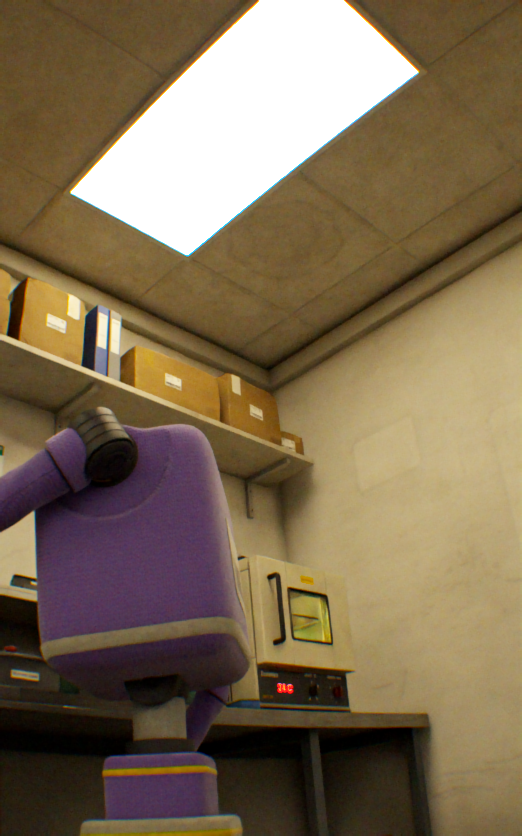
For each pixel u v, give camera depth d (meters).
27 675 1.614
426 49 2.134
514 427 2.590
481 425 2.698
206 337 3.383
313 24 2.031
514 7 1.995
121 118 2.286
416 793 2.324
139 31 2.009
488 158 2.551
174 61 2.116
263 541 3.169
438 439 2.825
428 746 2.439
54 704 1.513
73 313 2.528
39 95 2.163
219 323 3.301
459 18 2.035
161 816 1.142
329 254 2.961
